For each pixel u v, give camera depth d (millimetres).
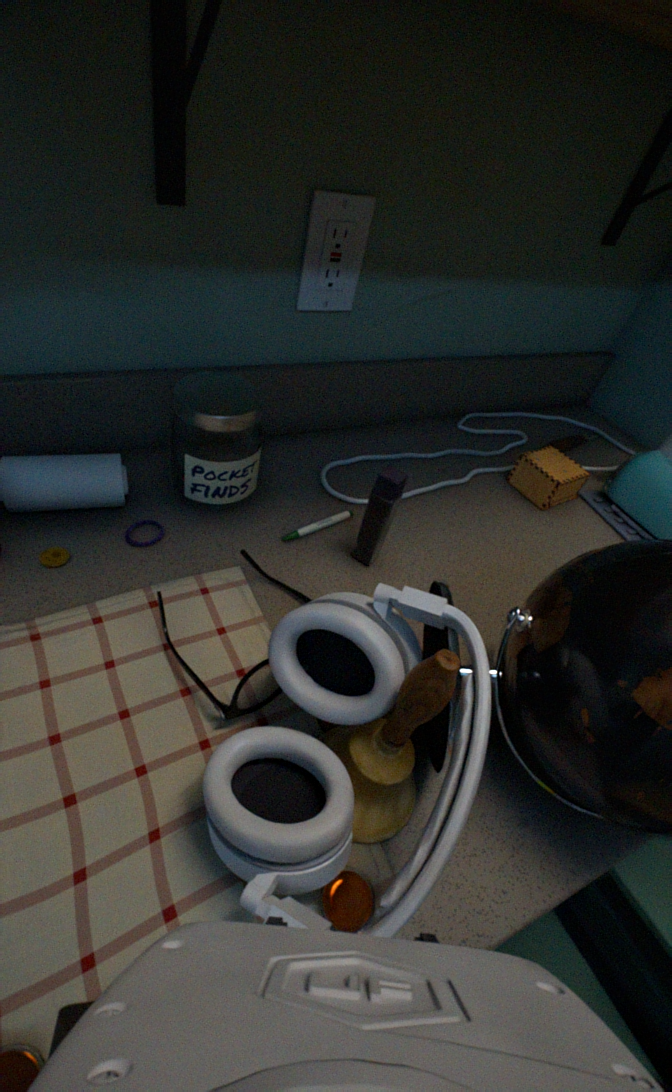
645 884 756
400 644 318
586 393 892
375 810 337
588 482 726
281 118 441
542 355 788
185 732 373
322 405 661
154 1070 68
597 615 311
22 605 422
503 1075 73
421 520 597
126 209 440
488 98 501
